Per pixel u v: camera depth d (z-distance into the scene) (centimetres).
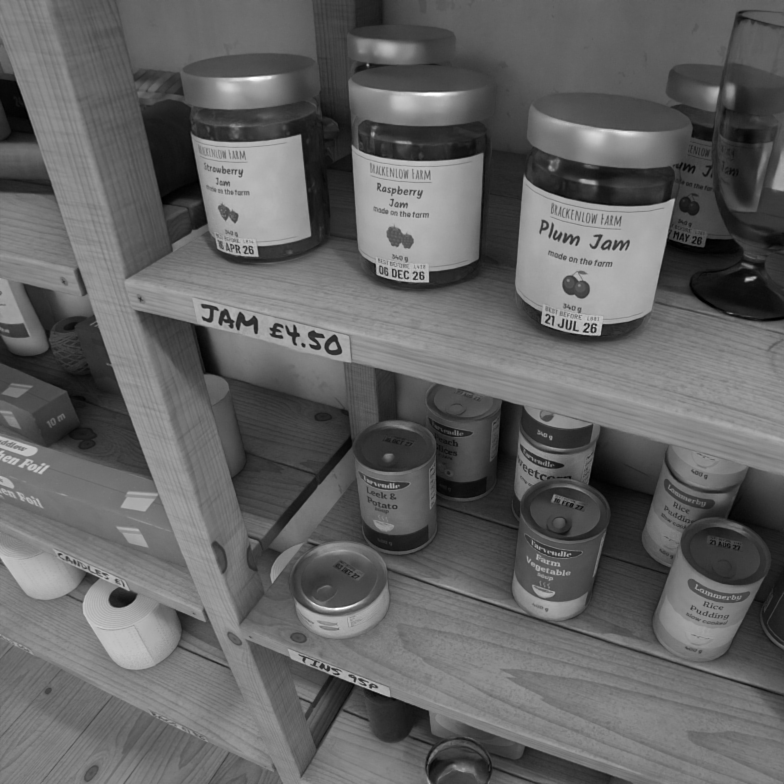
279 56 36.0
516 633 62.6
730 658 61.8
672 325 36.5
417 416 82.0
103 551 66.2
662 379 32.6
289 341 36.0
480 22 51.3
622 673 60.1
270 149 34.4
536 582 60.9
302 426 82.3
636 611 65.2
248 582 61.0
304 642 60.4
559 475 66.4
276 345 82.4
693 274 41.5
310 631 61.3
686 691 59.1
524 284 34.0
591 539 57.0
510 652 61.1
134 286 37.4
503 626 63.1
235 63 34.4
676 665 61.0
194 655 96.7
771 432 30.2
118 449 77.4
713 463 59.5
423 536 68.4
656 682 59.6
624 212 29.4
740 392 32.3
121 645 89.6
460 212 34.8
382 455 62.9
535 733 55.5
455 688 58.1
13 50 30.0
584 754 54.4
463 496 74.1
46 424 75.6
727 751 55.0
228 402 70.3
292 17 55.6
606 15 48.1
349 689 111.8
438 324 35.1
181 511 52.1
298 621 62.0
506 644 61.7
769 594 64.6
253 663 66.2
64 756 98.6
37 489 65.4
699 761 54.3
